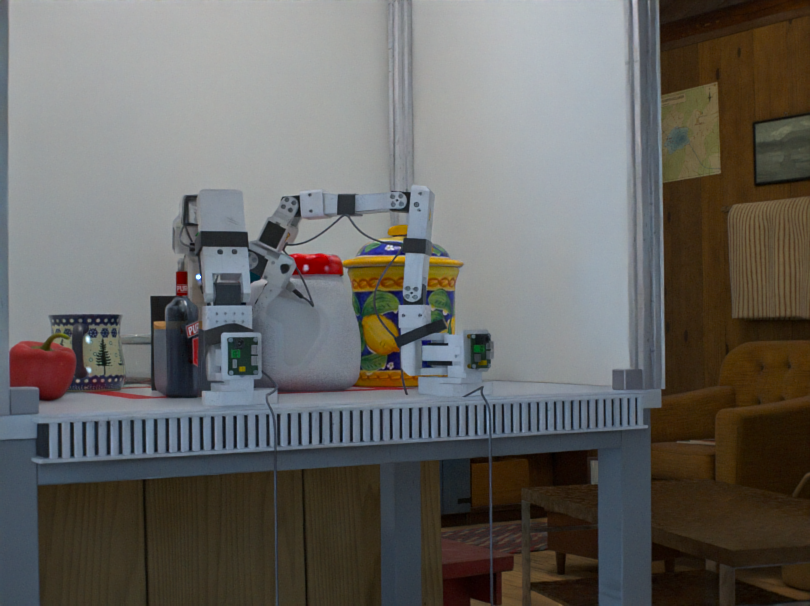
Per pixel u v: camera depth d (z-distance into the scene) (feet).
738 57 18.817
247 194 7.169
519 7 6.676
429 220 5.556
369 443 4.975
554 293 6.447
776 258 17.744
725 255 19.080
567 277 6.359
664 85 20.143
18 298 6.565
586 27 6.221
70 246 6.696
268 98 7.235
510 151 6.752
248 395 4.935
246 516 7.642
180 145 6.987
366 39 7.532
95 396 5.612
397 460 5.187
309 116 7.353
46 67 6.644
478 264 7.004
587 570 16.532
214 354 5.176
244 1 7.172
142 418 4.551
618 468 5.738
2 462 4.450
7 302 4.433
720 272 19.168
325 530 7.886
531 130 6.598
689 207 19.706
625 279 5.998
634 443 5.756
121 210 6.828
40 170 6.625
